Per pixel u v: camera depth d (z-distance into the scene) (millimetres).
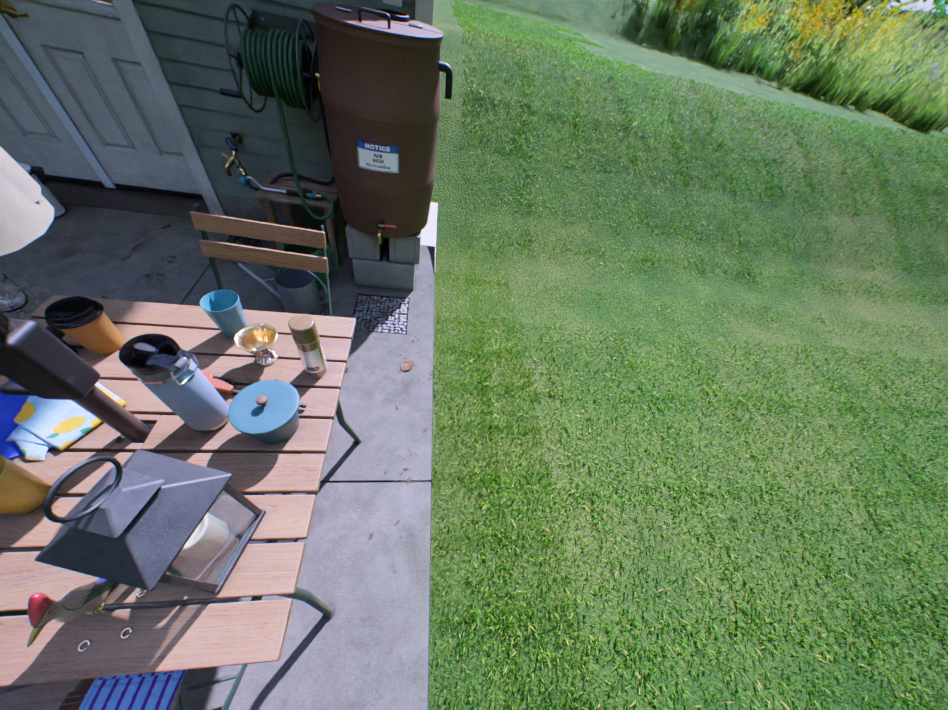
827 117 4186
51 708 632
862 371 2597
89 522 385
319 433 772
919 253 3650
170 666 503
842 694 1231
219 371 828
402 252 2049
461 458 1554
